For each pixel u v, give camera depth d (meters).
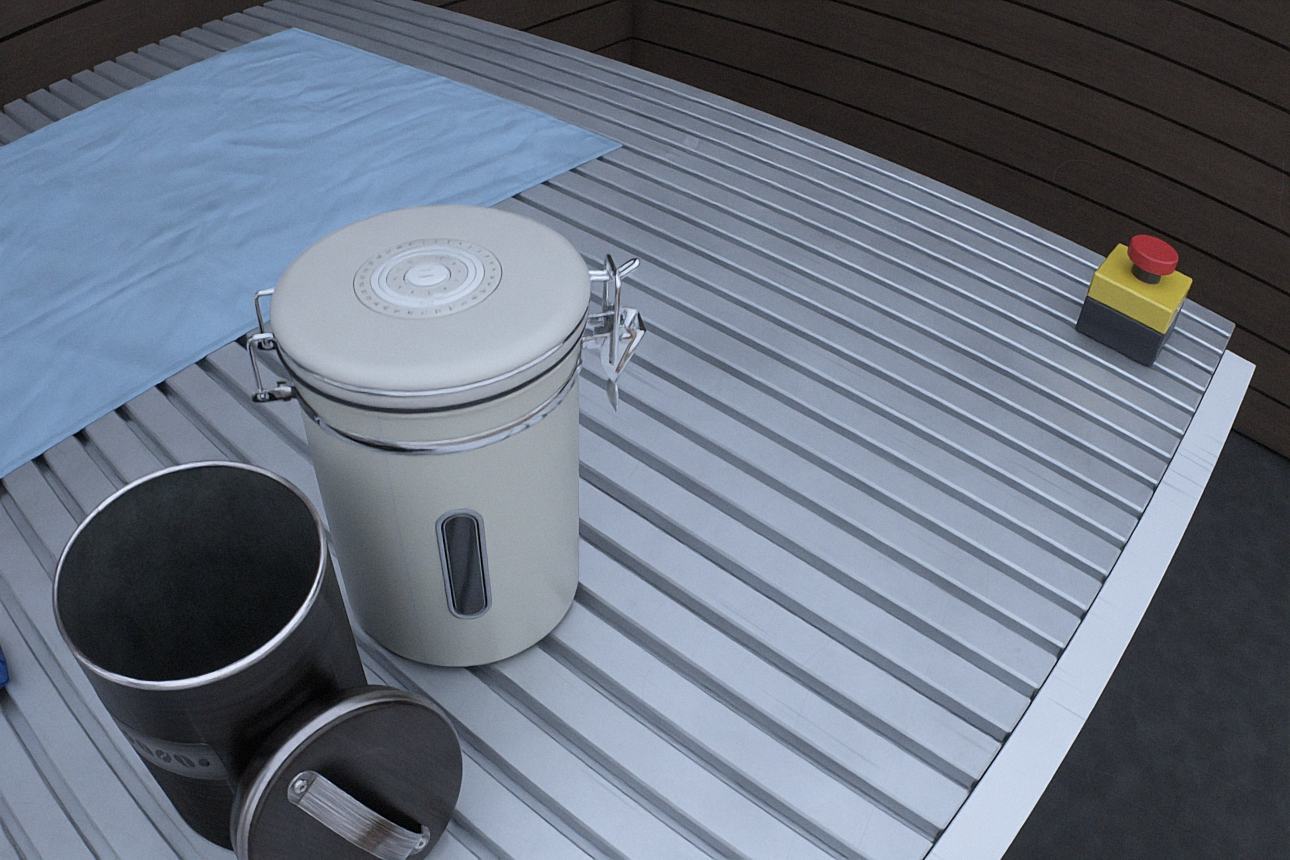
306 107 0.958
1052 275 0.779
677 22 2.109
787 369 0.663
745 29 2.015
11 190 0.835
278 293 0.384
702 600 0.517
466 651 0.464
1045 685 0.484
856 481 0.593
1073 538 0.559
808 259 0.768
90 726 0.441
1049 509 0.576
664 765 0.443
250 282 0.714
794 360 0.672
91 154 0.887
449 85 1.000
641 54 2.221
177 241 0.757
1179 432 0.640
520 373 0.366
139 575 0.388
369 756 0.354
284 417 0.604
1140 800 1.189
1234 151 1.498
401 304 0.377
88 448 0.590
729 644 0.496
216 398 0.615
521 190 0.827
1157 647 1.387
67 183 0.841
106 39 1.203
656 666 0.484
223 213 0.791
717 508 0.567
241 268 0.728
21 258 0.739
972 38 1.714
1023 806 0.431
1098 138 1.664
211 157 0.873
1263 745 1.245
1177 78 1.499
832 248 0.783
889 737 0.471
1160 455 0.624
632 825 0.419
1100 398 0.661
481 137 0.904
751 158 0.905
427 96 0.977
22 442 0.572
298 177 0.840
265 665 0.315
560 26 1.997
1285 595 1.466
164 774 0.346
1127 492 0.591
